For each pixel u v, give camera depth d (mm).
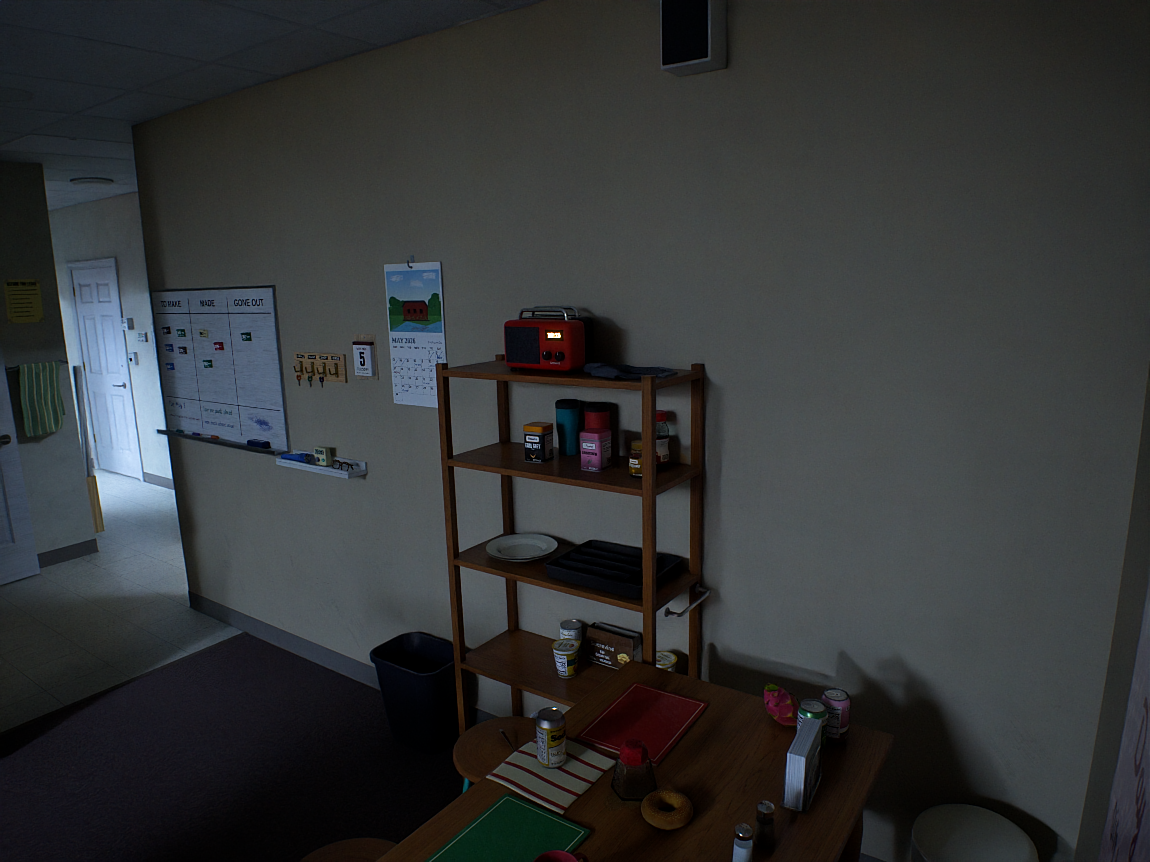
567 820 1500
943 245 1830
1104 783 1403
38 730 3115
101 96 3219
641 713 1873
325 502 3431
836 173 1941
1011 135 1703
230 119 3335
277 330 3386
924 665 2041
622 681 2038
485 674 2565
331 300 3155
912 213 1856
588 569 2353
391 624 3321
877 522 2047
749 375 2179
